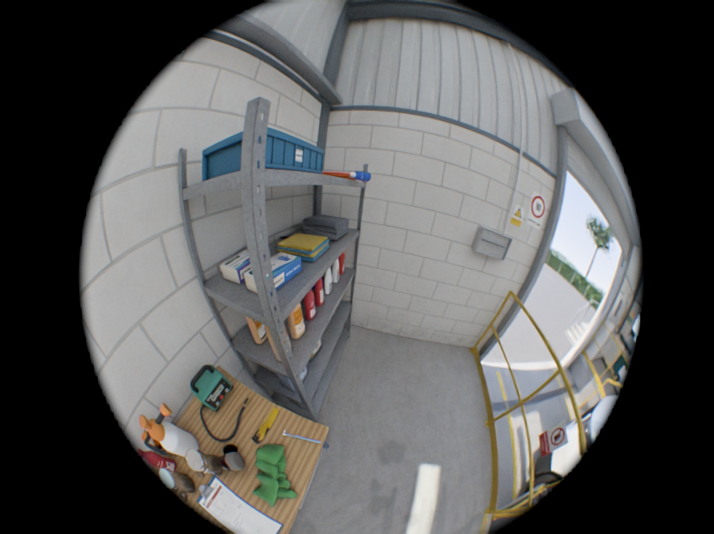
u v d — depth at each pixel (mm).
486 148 909
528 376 1830
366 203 1430
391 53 628
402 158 1169
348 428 1067
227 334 654
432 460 779
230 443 296
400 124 1021
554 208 823
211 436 272
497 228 1208
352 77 871
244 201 262
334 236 1024
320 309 1016
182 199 301
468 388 1399
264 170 258
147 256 227
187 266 416
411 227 1438
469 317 1723
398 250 1571
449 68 592
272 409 495
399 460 816
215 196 474
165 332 309
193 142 262
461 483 498
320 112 941
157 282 281
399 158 1174
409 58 632
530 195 936
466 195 1172
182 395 324
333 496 506
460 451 798
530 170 822
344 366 1632
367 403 1296
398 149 1138
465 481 503
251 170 228
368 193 1382
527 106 476
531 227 1067
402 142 1099
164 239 291
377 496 526
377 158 1216
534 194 908
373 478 677
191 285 446
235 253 679
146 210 185
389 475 698
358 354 1789
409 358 1790
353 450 894
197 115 206
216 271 576
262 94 416
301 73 500
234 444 301
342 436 996
